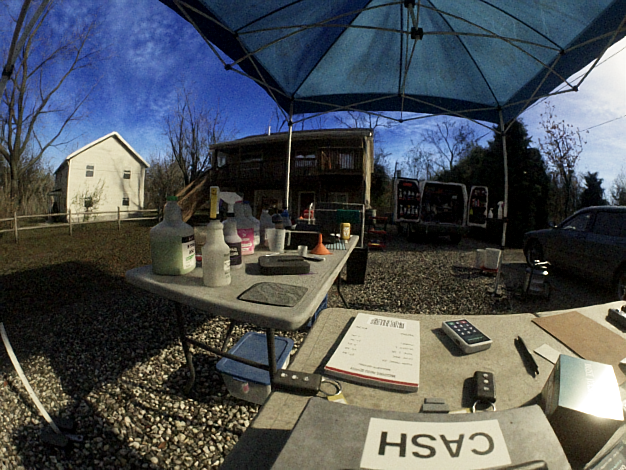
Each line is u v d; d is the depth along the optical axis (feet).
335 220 12.914
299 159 39.470
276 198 63.582
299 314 1.635
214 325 5.546
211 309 1.737
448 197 23.506
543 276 6.082
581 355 0.595
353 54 6.464
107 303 5.311
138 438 1.608
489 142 28.569
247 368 3.070
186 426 2.209
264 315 1.614
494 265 10.474
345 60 6.804
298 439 0.425
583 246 6.431
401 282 10.114
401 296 8.289
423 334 1.308
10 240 9.290
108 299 5.571
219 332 5.223
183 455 1.663
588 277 5.891
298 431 0.453
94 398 1.867
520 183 20.152
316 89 8.575
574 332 0.838
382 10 4.556
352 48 6.231
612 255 4.196
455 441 0.354
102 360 2.858
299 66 7.039
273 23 4.601
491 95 6.530
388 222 60.508
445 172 52.388
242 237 3.512
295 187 46.265
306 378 0.871
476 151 46.073
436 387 0.803
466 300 7.454
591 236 5.855
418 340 1.188
